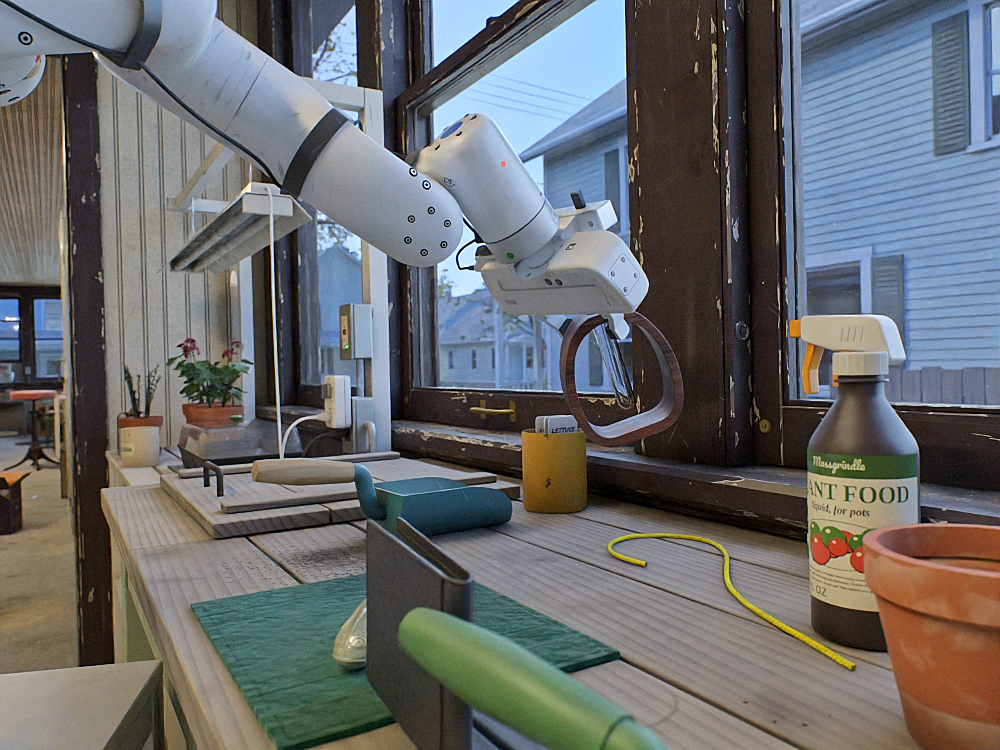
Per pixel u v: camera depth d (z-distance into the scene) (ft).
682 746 1.204
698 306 3.017
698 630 1.712
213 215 8.682
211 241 6.139
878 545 1.212
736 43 2.917
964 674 1.079
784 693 1.382
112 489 3.977
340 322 5.104
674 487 2.882
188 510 3.203
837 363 1.653
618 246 2.322
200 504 3.113
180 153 8.499
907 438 1.582
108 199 8.123
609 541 2.581
